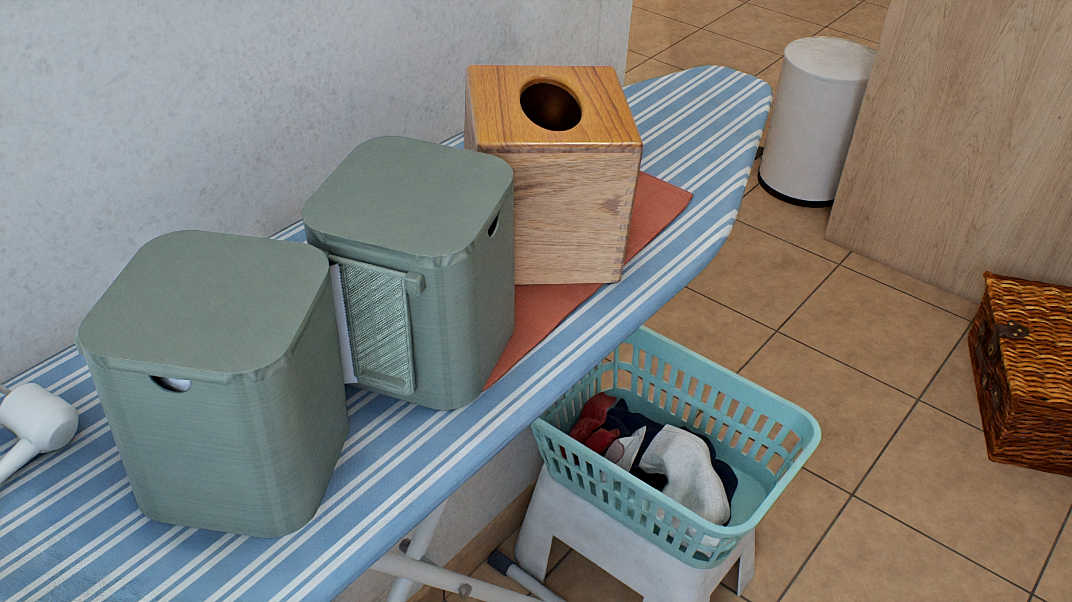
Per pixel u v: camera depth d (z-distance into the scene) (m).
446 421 0.709
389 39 0.933
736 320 2.170
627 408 1.587
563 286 0.833
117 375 0.542
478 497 1.541
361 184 0.675
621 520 1.438
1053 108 1.927
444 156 0.702
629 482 1.317
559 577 1.627
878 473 1.831
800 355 2.085
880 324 2.176
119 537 0.620
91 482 0.654
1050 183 2.002
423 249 0.620
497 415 0.715
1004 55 1.938
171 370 0.533
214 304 0.572
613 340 0.794
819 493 1.788
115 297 0.574
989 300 2.014
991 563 1.679
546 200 0.773
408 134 1.017
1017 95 1.959
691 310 2.192
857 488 1.801
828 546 1.695
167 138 0.779
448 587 1.047
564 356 0.768
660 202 0.940
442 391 0.701
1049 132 1.954
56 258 0.746
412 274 0.625
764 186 2.597
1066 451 1.803
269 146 0.870
